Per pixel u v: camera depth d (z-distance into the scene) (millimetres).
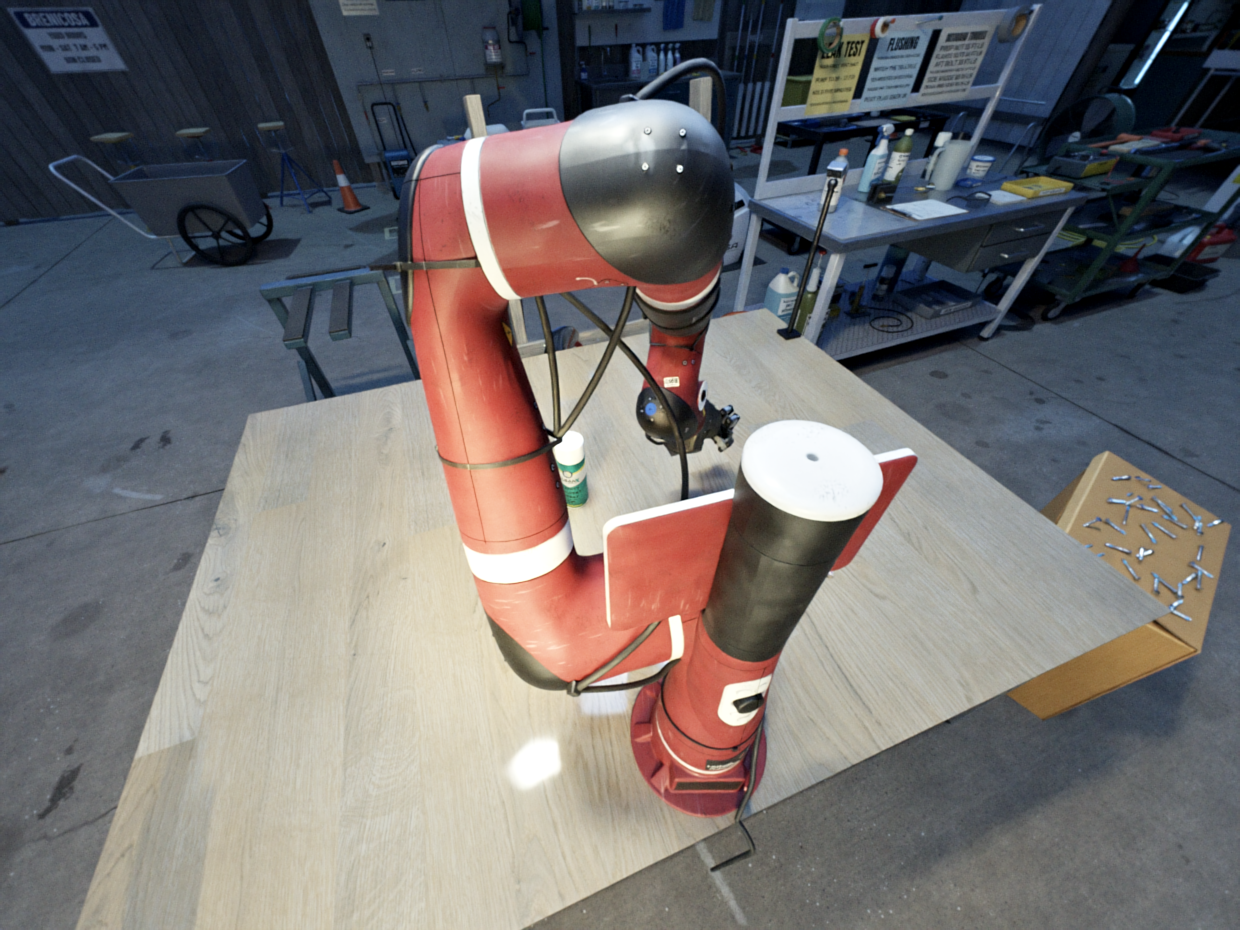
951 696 739
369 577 921
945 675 762
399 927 568
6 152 4511
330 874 605
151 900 593
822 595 869
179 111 4723
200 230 3794
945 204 2188
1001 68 6276
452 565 936
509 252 296
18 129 4443
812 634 816
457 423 350
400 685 771
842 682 758
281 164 4888
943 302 2753
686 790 648
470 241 293
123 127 4663
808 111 2134
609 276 313
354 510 1047
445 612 863
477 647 814
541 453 388
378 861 612
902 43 2086
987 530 967
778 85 2015
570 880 594
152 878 608
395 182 5037
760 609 337
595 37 5381
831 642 805
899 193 2218
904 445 1156
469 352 334
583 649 447
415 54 4873
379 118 5104
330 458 1173
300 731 726
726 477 1093
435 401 349
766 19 6021
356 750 705
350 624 851
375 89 4940
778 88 2020
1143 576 1069
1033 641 799
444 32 4843
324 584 912
